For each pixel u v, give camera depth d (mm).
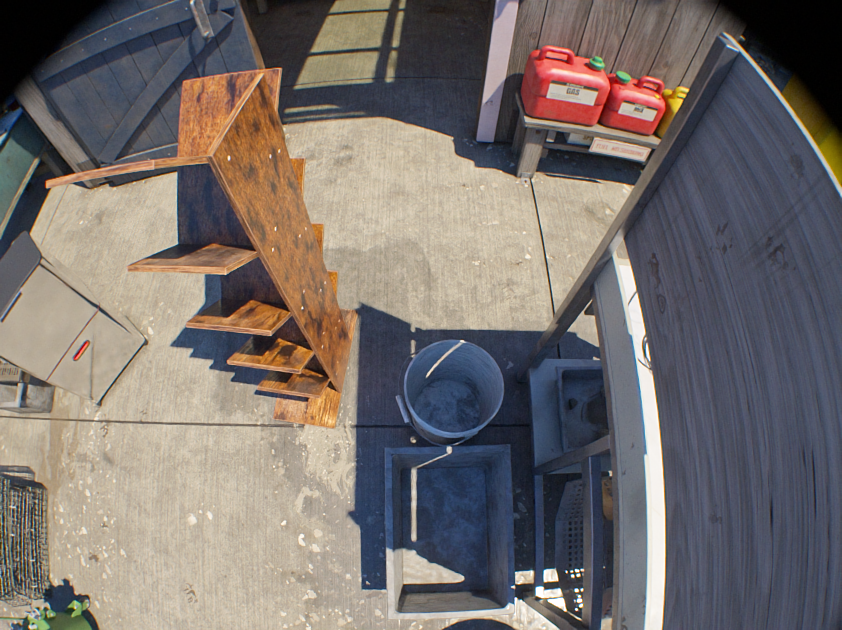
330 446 1682
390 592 1289
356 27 2510
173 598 1510
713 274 486
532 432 1518
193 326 936
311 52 2407
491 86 1686
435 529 1594
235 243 822
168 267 671
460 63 2336
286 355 1251
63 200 2110
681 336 585
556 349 1783
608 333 865
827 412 290
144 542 1570
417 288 1857
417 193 1999
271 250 812
